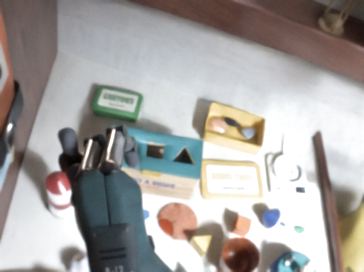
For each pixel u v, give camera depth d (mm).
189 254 808
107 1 931
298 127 1036
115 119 966
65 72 1022
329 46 671
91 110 968
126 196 283
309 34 665
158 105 1014
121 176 288
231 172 926
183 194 851
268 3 749
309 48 688
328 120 1001
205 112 1029
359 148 1018
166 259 793
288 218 896
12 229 766
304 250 857
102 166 290
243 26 694
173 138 826
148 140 812
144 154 792
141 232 283
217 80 1008
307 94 970
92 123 947
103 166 289
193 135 981
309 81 943
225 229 854
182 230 826
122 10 939
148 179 808
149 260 278
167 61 1008
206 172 914
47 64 974
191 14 706
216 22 704
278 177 929
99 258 273
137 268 269
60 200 729
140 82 1047
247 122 1026
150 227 826
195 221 846
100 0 934
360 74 697
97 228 277
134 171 785
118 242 273
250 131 994
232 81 1000
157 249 802
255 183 921
